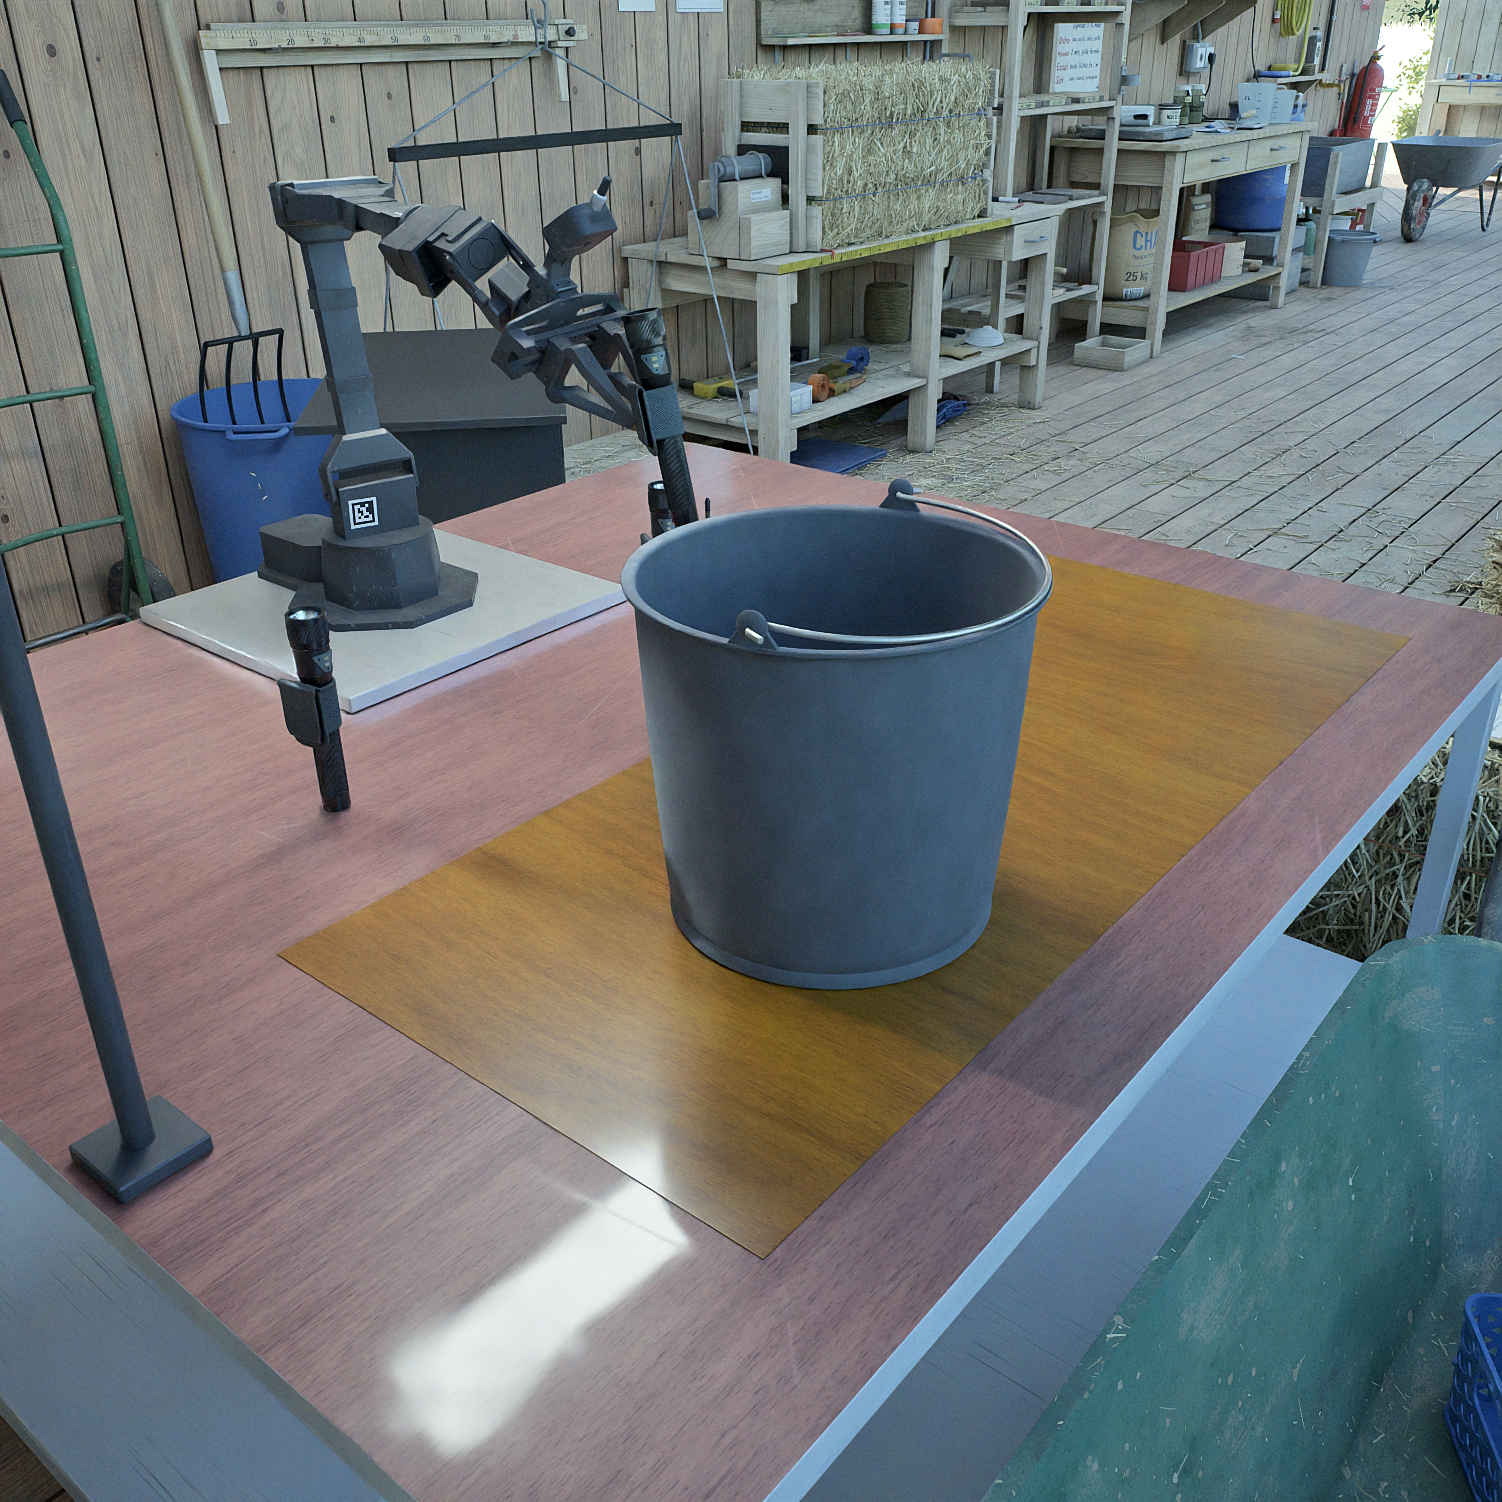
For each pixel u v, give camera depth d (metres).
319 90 3.424
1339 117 8.641
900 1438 1.241
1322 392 5.591
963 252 5.048
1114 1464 0.859
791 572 1.123
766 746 0.901
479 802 1.243
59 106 2.977
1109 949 1.037
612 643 1.556
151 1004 0.991
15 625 0.700
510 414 2.405
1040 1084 0.907
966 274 5.915
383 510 1.581
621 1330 0.740
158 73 3.117
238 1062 0.935
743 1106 0.890
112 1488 1.206
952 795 0.935
